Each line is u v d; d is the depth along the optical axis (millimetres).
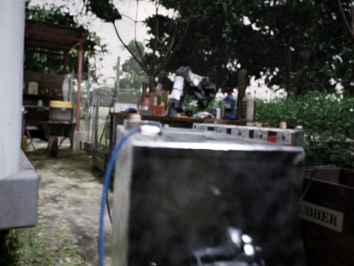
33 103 8897
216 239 420
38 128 9269
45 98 9411
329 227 1470
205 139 489
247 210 427
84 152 6529
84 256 1912
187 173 404
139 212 394
